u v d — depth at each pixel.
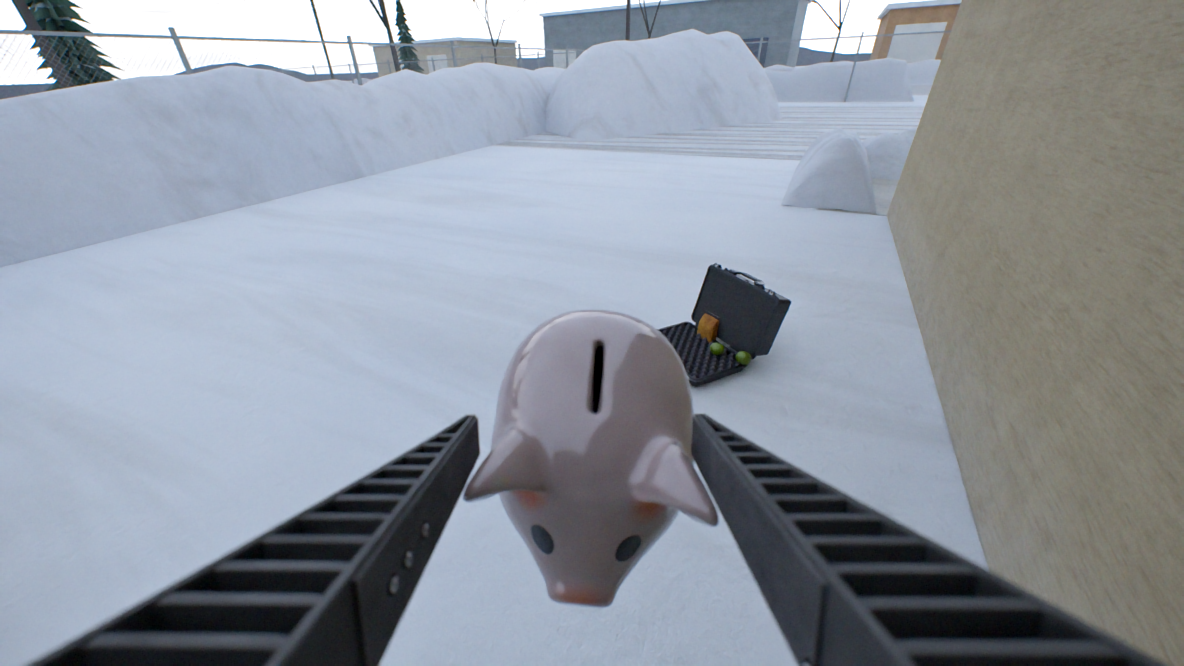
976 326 1.694
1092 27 1.401
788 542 0.091
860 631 0.069
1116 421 0.934
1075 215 1.249
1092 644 0.064
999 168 1.841
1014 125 1.798
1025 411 1.257
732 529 0.126
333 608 0.075
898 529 0.094
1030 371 1.280
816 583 0.080
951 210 2.310
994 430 1.391
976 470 1.439
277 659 0.063
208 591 0.083
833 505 0.106
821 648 0.081
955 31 3.178
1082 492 0.979
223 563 0.085
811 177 4.282
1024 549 1.120
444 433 0.156
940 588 0.080
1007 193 1.710
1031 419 1.221
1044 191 1.445
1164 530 0.775
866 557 0.089
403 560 0.102
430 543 0.119
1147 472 0.835
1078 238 1.211
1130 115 1.125
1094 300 1.090
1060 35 1.598
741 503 0.119
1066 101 1.447
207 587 0.083
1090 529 0.933
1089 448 0.990
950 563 0.084
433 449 0.144
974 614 0.071
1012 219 1.617
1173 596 0.733
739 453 0.134
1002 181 1.781
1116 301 1.017
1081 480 0.990
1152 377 0.874
